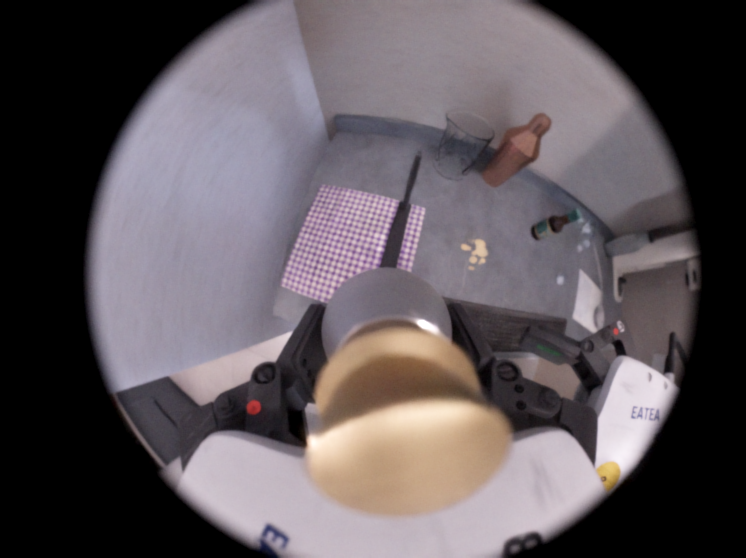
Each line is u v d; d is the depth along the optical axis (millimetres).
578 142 198
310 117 296
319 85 241
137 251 55
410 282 64
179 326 120
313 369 65
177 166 79
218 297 201
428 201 369
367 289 57
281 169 289
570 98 119
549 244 384
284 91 177
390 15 82
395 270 75
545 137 245
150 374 58
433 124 340
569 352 66
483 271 359
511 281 362
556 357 77
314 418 466
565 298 370
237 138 149
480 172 392
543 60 82
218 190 158
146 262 69
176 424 453
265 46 73
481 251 363
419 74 208
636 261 285
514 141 233
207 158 117
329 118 352
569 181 326
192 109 57
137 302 57
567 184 341
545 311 360
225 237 199
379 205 360
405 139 389
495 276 360
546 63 85
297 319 324
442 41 124
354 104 306
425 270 351
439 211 368
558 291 370
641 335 261
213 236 173
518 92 175
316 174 362
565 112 155
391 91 262
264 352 1100
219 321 204
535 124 181
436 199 371
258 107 151
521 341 99
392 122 339
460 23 79
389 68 202
